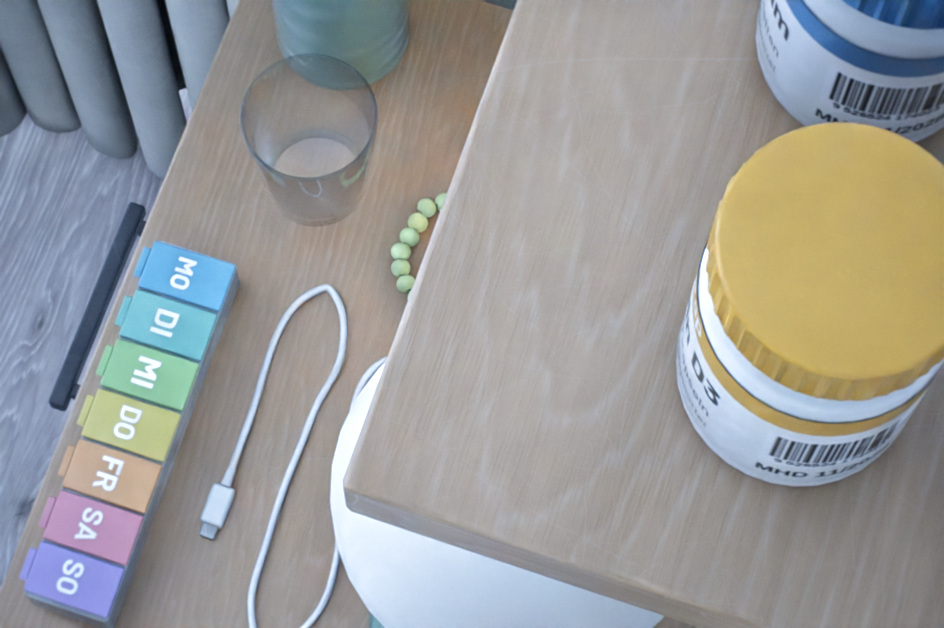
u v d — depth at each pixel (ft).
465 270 1.661
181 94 5.887
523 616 2.741
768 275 1.395
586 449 1.617
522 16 1.729
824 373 1.376
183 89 5.891
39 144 5.839
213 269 3.776
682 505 1.604
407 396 1.629
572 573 1.613
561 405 1.628
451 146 3.941
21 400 5.613
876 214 1.408
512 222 1.673
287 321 3.829
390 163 3.931
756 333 1.383
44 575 3.604
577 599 2.743
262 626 3.664
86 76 5.240
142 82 5.121
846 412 1.436
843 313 1.387
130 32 4.888
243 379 3.801
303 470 3.750
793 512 1.602
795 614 1.578
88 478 3.657
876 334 1.383
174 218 3.896
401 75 3.986
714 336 1.455
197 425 3.775
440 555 2.740
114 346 3.732
